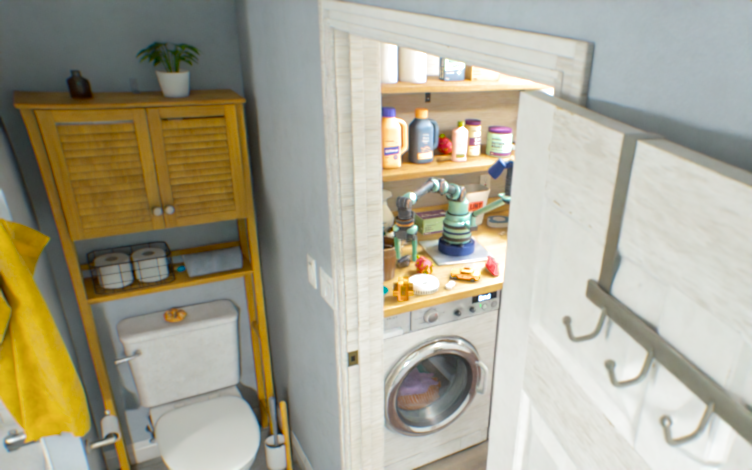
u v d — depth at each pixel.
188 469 2.267
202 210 2.352
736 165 0.690
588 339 0.731
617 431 0.742
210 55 2.365
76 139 2.029
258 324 2.711
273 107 2.173
